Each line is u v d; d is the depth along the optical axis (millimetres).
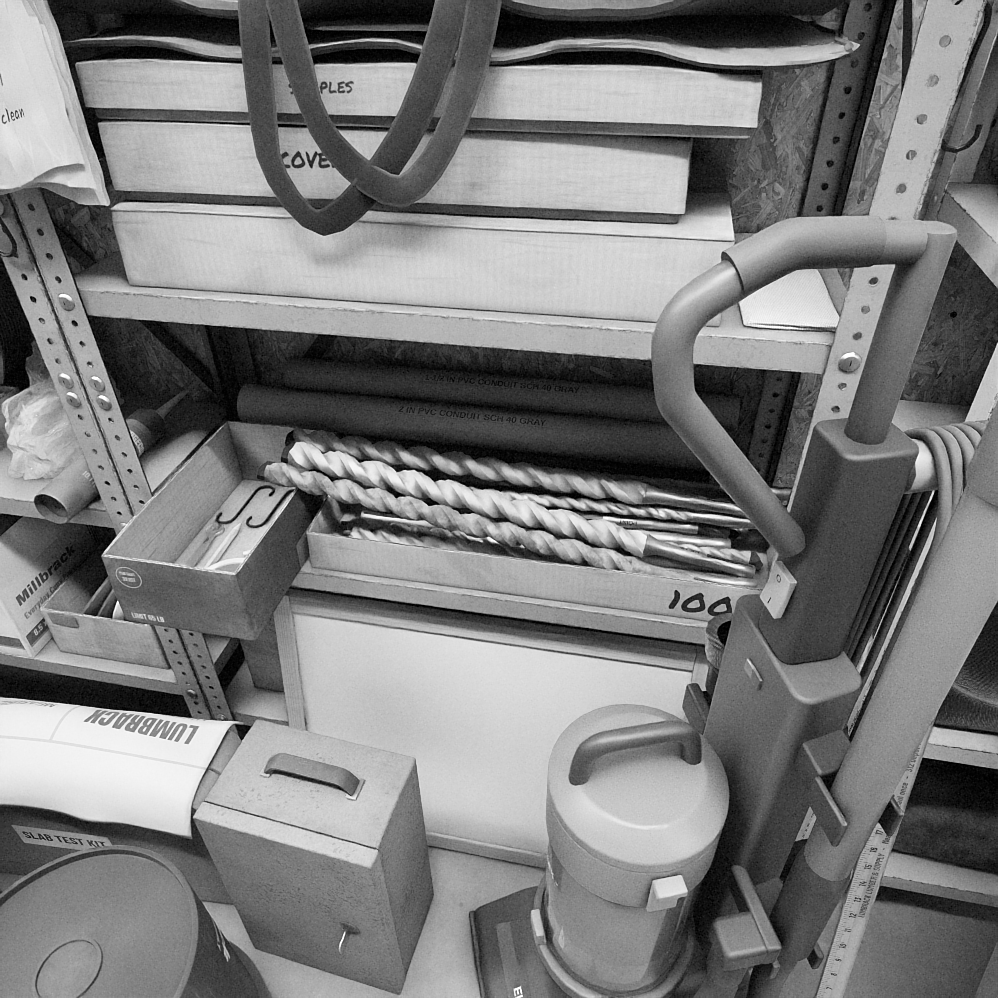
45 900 815
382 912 904
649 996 767
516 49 608
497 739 1093
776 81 803
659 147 624
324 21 647
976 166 801
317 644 1081
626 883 625
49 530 1230
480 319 708
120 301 779
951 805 1058
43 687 1497
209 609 855
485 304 715
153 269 765
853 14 745
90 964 763
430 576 938
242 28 600
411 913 1045
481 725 1087
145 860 849
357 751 954
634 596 889
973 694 914
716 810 634
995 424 355
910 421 927
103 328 1176
